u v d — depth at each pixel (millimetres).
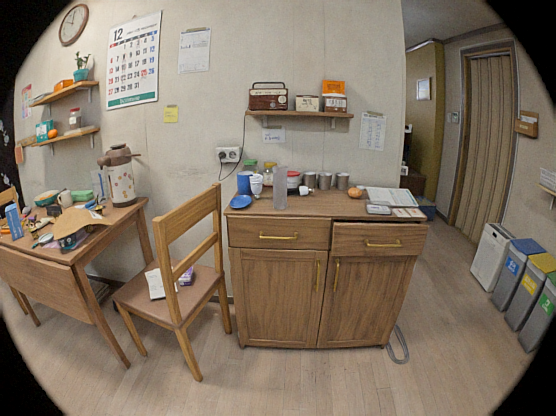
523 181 1413
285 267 1057
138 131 1270
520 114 1327
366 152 1251
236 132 1256
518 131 1347
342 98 1092
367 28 1010
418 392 932
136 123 1254
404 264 1025
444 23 1742
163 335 1336
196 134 1268
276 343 1230
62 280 742
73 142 1303
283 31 1052
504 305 1273
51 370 841
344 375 1117
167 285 821
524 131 1269
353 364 1179
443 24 1777
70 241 797
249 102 1121
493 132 1848
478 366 959
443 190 2885
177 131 1265
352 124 1205
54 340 1058
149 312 940
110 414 751
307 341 1213
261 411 933
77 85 1006
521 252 1156
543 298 860
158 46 1084
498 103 1693
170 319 919
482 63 1757
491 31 1359
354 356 1230
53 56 1059
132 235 1518
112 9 972
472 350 1084
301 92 1165
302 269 1056
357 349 1275
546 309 806
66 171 1381
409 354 1183
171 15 1018
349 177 1305
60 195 1189
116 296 1000
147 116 1238
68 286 749
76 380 861
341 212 991
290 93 1171
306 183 1253
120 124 1257
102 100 1202
